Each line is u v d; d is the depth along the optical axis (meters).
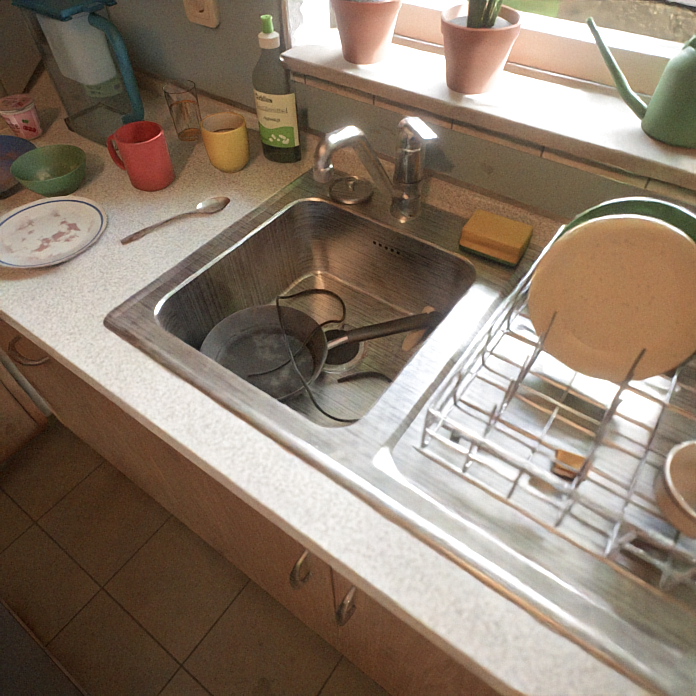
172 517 1.473
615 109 0.753
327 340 0.909
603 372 0.615
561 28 0.814
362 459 0.583
